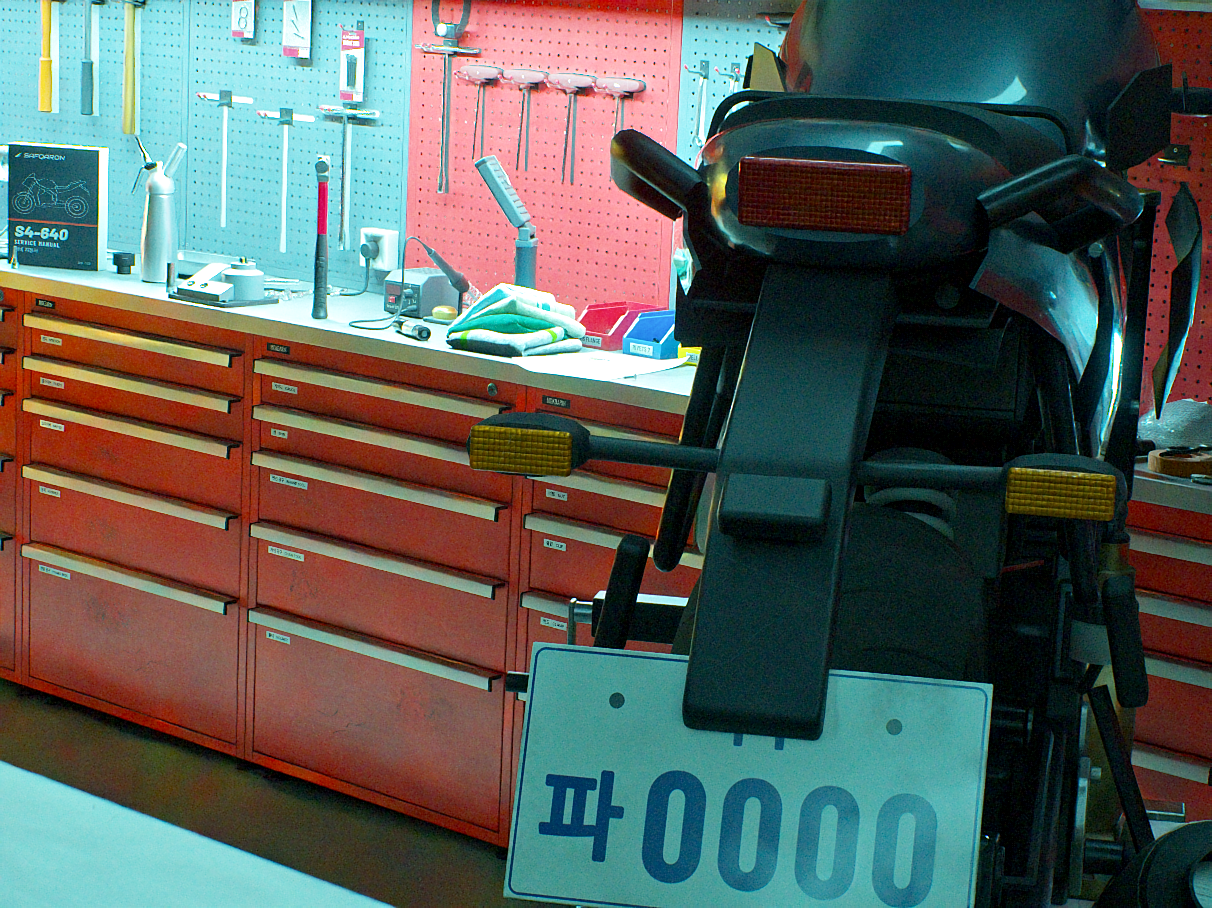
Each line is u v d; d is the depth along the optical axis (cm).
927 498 207.7
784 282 141.8
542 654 129.0
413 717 543.8
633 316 538.3
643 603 342.1
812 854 125.0
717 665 126.6
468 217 582.8
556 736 128.0
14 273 613.1
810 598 127.4
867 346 137.2
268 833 545.4
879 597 150.7
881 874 124.3
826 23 221.8
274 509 564.5
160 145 646.4
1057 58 213.1
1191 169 469.2
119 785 571.2
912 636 149.2
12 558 625.3
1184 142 469.5
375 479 540.3
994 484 131.6
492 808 531.9
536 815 127.4
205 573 581.1
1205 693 426.1
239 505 571.6
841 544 128.6
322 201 557.5
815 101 154.2
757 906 124.9
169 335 580.7
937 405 172.8
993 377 171.7
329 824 552.5
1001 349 171.3
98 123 660.6
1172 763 427.8
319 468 549.8
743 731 126.2
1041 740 199.8
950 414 172.6
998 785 196.5
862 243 138.4
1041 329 174.1
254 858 530.4
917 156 138.2
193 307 574.0
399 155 594.5
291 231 619.8
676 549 184.6
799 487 127.9
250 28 618.3
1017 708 210.6
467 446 134.6
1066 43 215.3
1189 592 426.1
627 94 549.2
